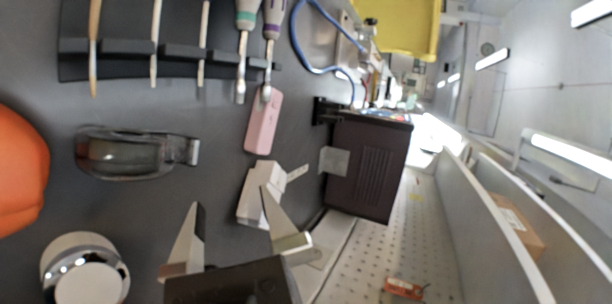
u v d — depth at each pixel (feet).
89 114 0.348
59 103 0.274
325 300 1.307
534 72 6.066
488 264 1.065
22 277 0.178
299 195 1.652
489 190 2.678
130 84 0.430
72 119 0.311
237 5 0.542
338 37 1.611
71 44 0.201
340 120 1.557
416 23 5.333
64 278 0.236
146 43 0.334
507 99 8.906
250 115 0.923
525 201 1.643
